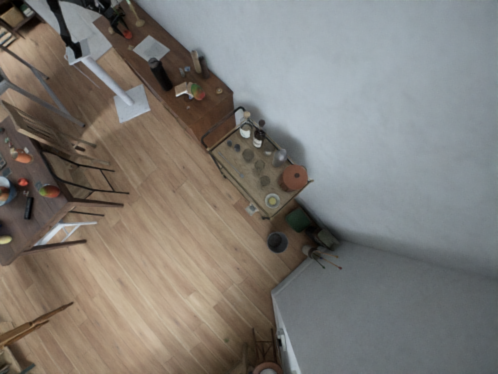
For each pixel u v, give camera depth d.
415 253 0.808
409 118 0.432
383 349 0.622
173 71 1.215
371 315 0.779
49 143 1.282
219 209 1.892
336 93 0.568
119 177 1.950
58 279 1.821
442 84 0.329
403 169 0.558
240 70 0.928
